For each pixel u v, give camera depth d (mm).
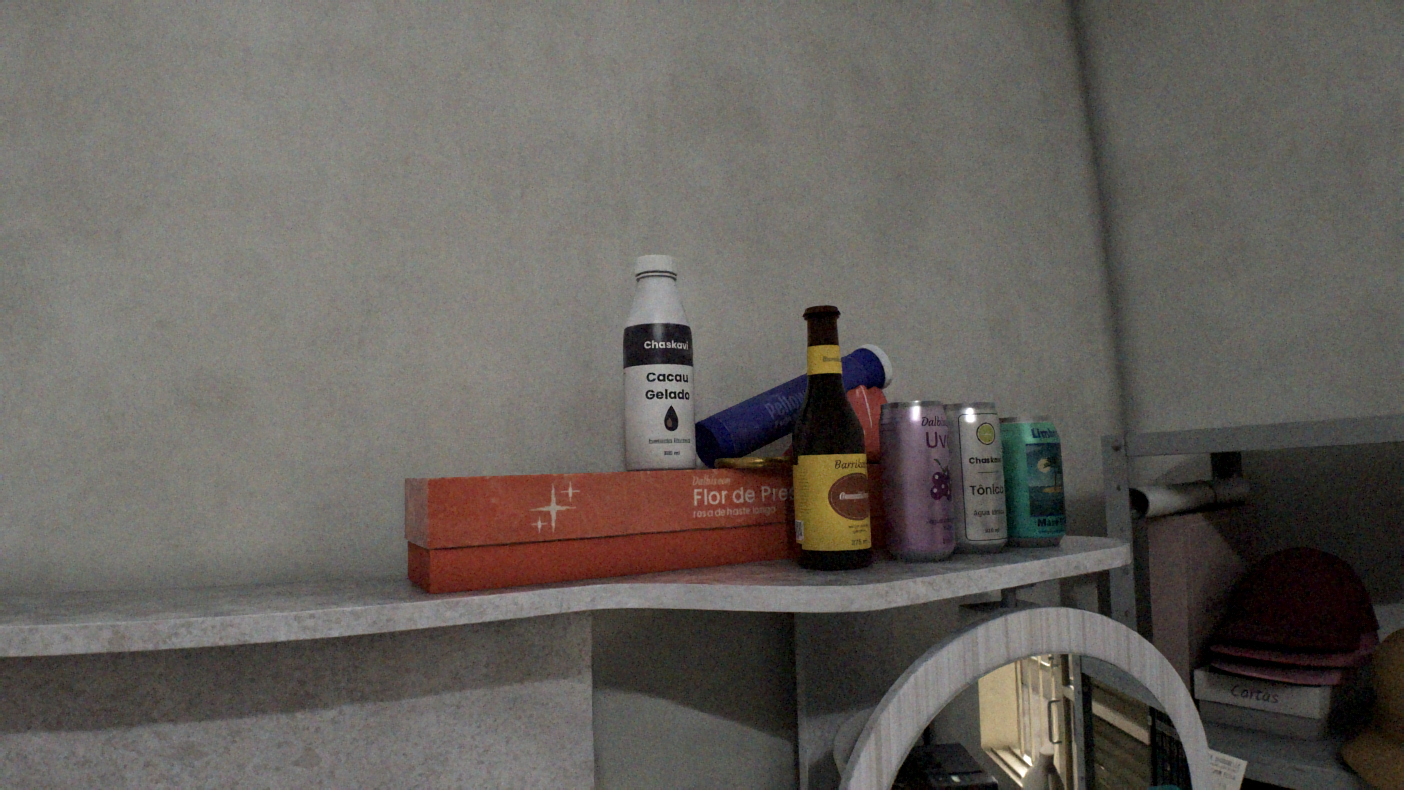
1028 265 1166
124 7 624
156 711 539
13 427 555
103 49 613
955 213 1099
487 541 561
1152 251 1205
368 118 721
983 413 684
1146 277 1214
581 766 692
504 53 795
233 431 636
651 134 870
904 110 1075
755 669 852
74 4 603
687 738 803
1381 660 660
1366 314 928
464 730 648
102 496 581
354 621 486
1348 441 682
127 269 608
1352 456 939
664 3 900
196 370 627
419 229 733
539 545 581
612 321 819
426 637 643
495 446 743
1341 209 956
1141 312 1221
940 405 656
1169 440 846
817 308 642
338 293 690
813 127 988
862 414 786
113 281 602
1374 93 911
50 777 496
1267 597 844
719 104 921
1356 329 939
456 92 766
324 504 664
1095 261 1256
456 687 649
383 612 495
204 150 647
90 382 586
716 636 834
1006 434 721
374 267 708
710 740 815
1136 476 1219
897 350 1012
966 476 678
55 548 560
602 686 766
